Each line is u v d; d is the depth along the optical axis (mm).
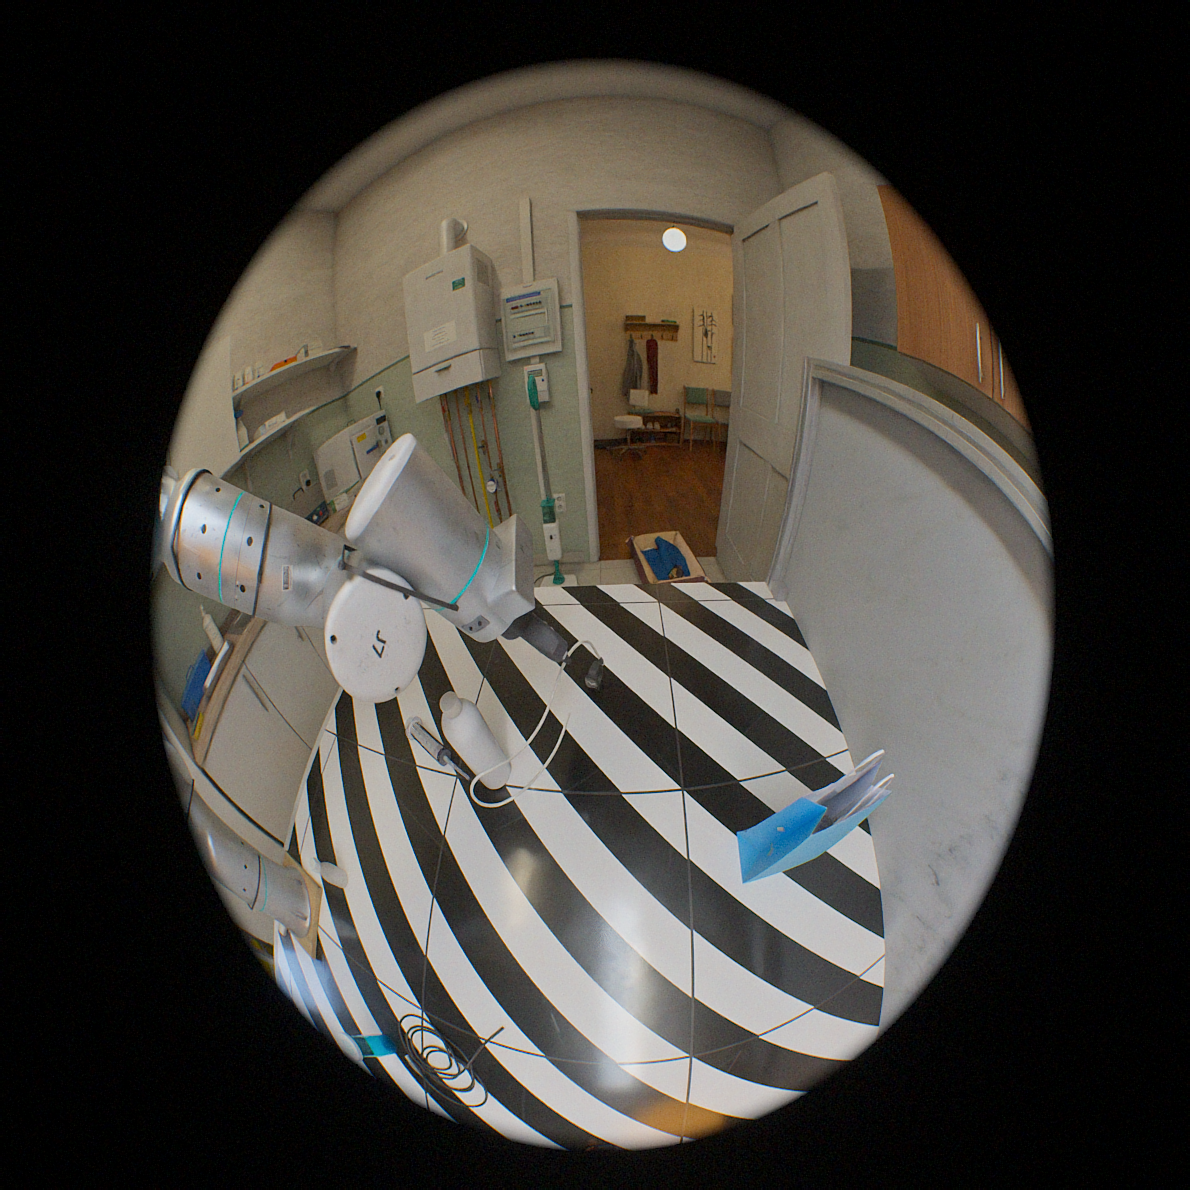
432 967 210
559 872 357
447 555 226
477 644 693
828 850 302
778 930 240
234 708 348
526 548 311
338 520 1026
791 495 605
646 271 2924
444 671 636
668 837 386
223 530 77
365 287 848
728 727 507
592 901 324
